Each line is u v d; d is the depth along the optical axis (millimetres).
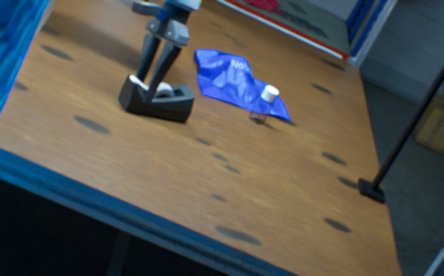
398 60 5634
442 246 4381
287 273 1992
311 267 2038
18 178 1935
